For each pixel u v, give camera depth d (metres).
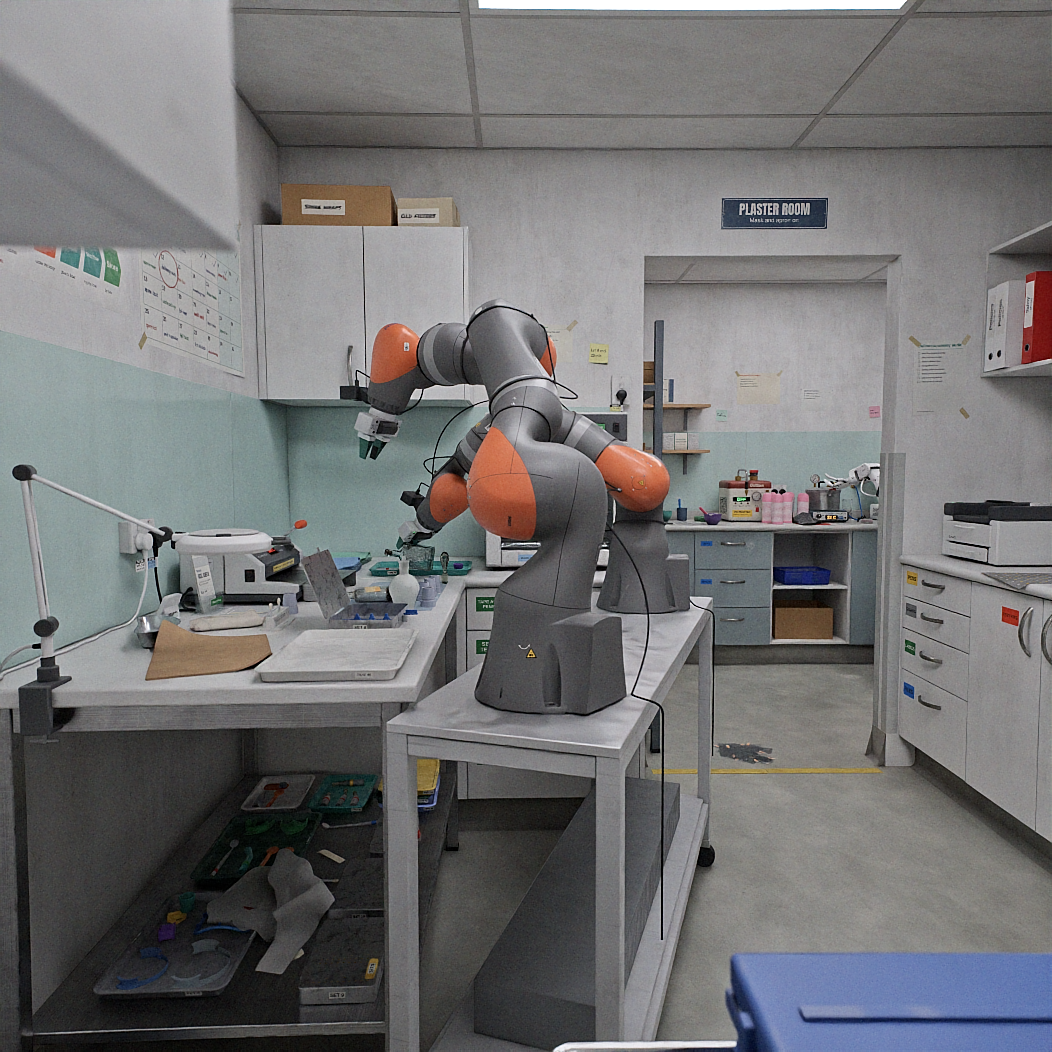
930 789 3.069
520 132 2.940
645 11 2.165
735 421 5.421
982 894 2.328
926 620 2.998
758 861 2.505
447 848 2.568
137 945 1.629
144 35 0.154
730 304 5.362
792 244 3.138
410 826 1.257
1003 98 2.718
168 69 0.164
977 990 0.405
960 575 2.795
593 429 2.208
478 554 3.196
